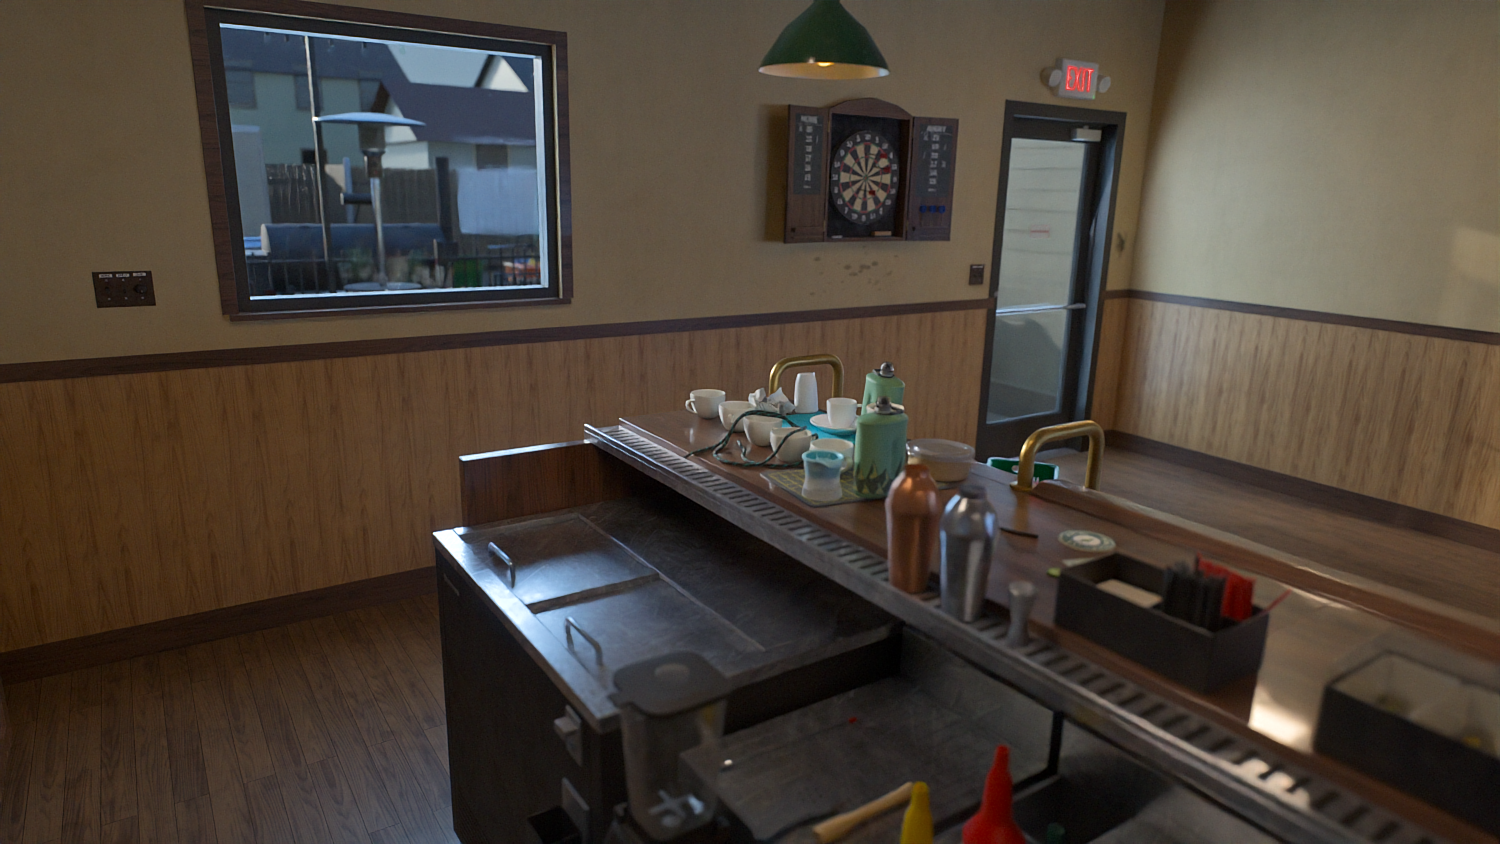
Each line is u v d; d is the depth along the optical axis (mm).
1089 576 1390
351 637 3471
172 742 2807
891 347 5031
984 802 1308
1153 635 1224
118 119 2930
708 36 4015
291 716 2957
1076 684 1204
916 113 4768
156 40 2940
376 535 3679
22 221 2852
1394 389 4904
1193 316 5778
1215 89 5495
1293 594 1485
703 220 4201
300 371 3390
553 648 1680
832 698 1727
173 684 3123
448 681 2267
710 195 4193
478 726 2086
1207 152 5580
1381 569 4368
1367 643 1328
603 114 3825
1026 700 1559
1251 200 5399
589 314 3987
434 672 3242
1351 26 4866
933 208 4808
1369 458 5044
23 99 2791
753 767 1516
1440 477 4778
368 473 3608
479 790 2147
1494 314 4506
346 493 3578
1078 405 6172
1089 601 1303
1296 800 983
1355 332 5026
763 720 1672
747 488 1985
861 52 1841
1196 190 5665
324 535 3566
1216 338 5673
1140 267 6038
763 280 4459
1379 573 4321
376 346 3514
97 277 2985
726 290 4353
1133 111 5748
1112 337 6140
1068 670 1270
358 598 3688
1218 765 1044
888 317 4970
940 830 1409
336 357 3443
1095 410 6212
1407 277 4792
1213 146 5546
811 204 4398
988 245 5282
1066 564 1581
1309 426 5283
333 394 3472
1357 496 5112
